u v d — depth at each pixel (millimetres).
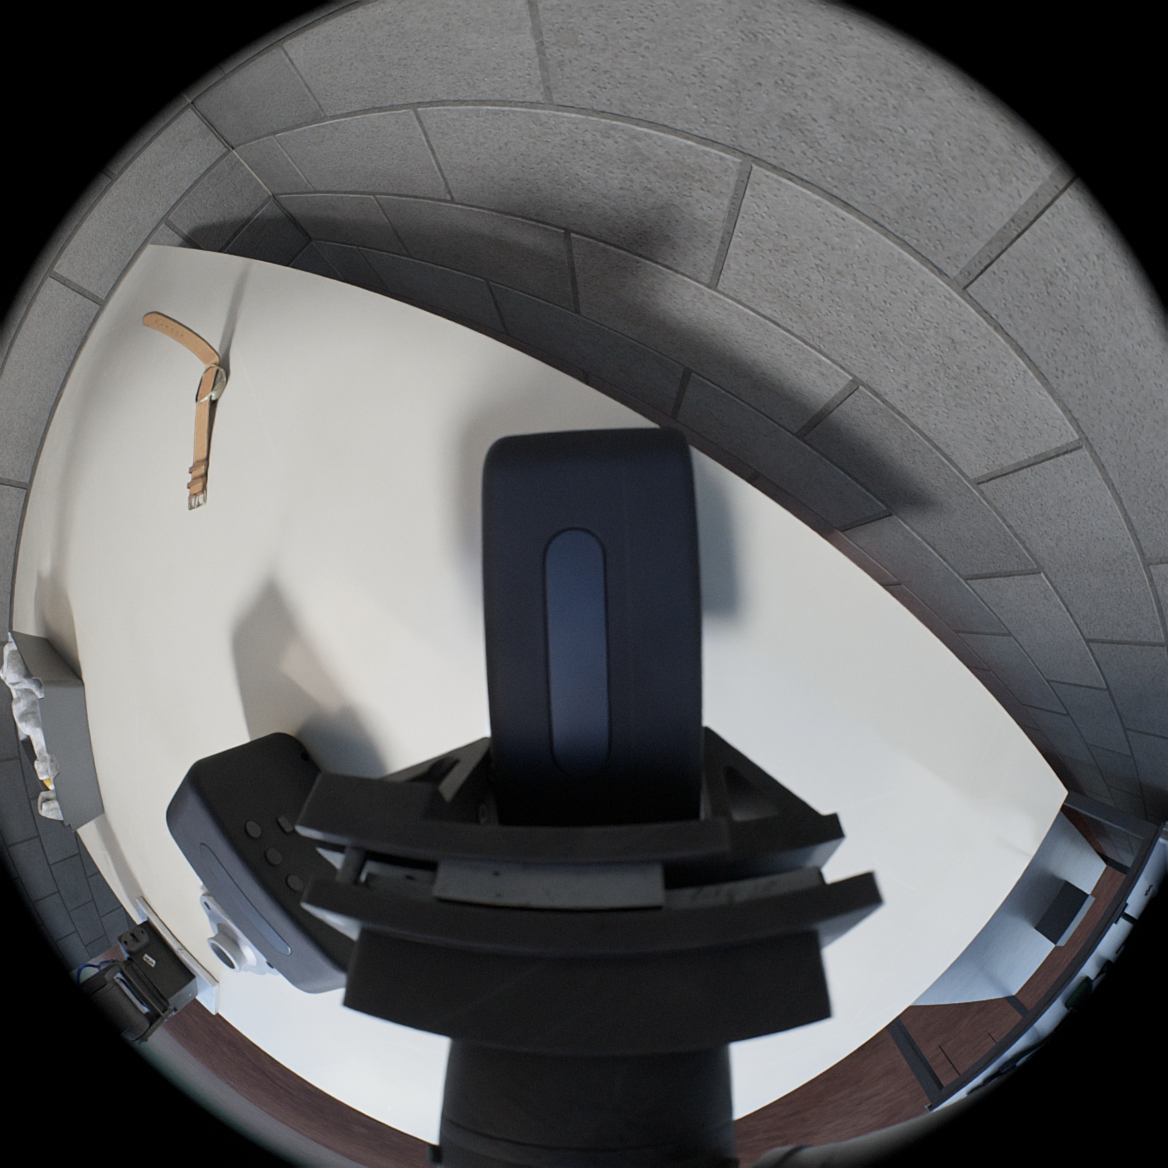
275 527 200
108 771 213
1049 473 257
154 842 207
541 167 319
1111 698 348
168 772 204
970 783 173
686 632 100
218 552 203
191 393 211
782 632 184
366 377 200
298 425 202
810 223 244
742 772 104
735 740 184
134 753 209
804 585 184
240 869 107
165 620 206
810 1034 170
